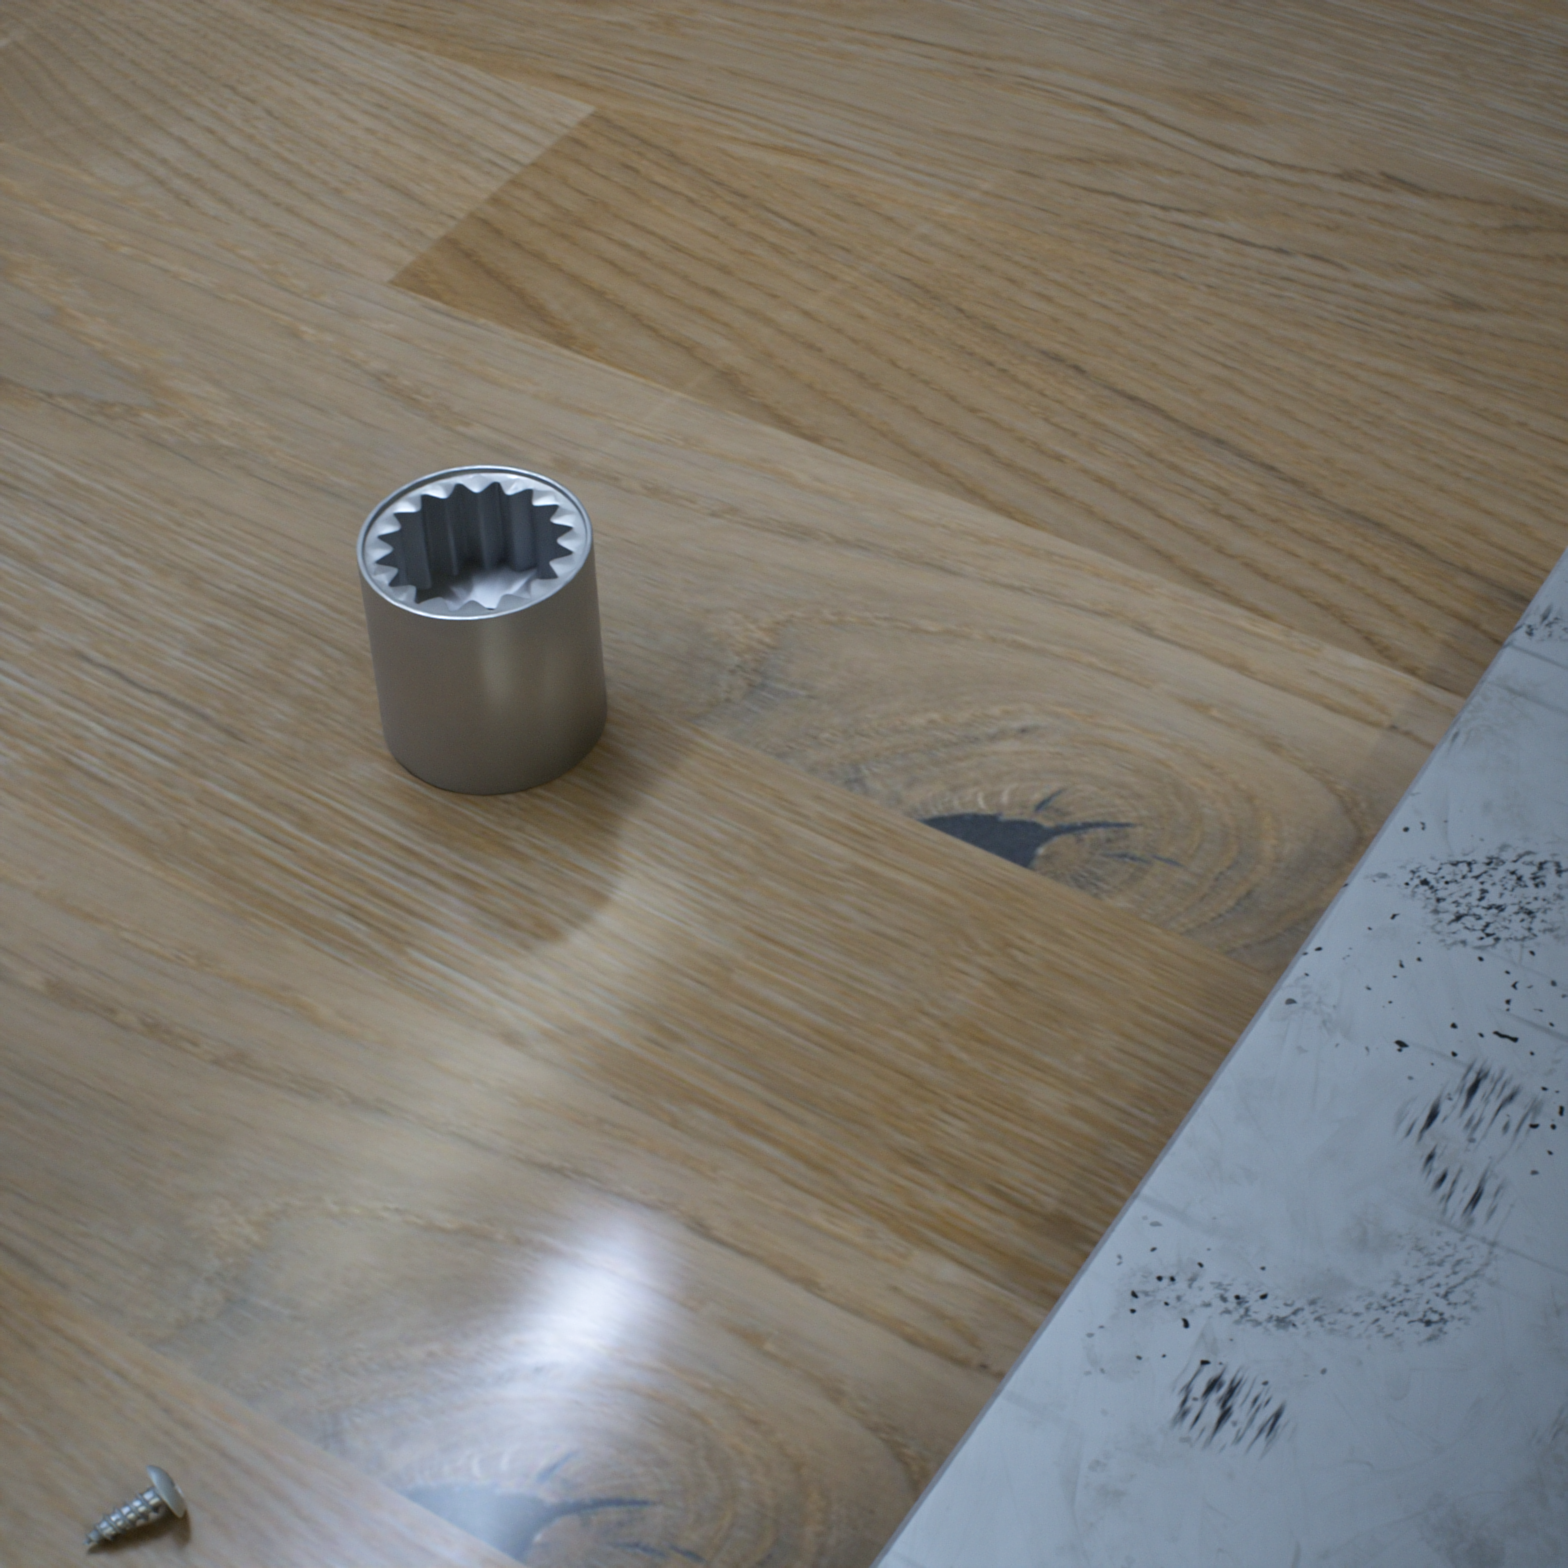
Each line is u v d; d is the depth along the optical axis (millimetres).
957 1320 509
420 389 684
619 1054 551
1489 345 687
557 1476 490
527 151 748
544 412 677
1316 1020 529
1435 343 688
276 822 593
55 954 570
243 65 781
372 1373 505
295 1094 546
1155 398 676
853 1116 540
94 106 770
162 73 780
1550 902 546
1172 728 604
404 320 702
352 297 709
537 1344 508
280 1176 533
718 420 674
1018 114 755
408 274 714
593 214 729
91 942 572
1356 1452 469
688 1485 489
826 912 573
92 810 596
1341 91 760
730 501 655
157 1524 485
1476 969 536
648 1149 536
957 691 613
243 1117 543
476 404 680
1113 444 665
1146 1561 457
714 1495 487
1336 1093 518
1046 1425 474
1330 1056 523
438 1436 496
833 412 675
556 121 757
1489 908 546
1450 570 635
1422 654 617
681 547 645
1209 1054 547
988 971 562
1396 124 750
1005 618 627
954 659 619
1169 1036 550
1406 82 763
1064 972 562
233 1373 505
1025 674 616
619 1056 551
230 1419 499
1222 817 587
